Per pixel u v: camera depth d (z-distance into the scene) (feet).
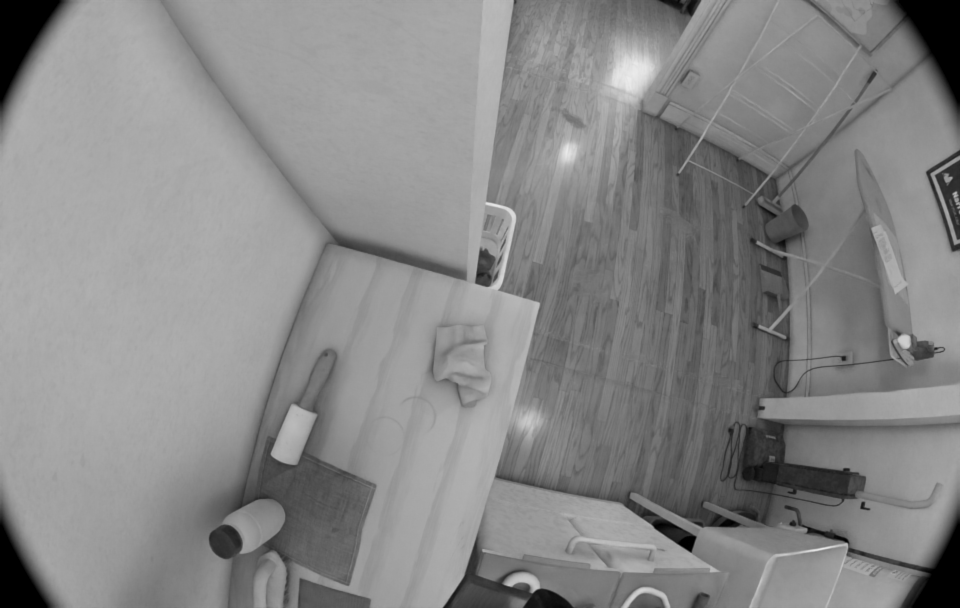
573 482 4.504
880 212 2.850
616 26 7.318
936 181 1.884
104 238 0.594
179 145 0.766
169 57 0.567
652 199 5.766
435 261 2.022
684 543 4.020
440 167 1.078
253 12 0.527
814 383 4.423
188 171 0.847
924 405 1.713
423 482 1.732
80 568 0.426
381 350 1.892
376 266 2.011
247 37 0.608
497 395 1.874
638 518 3.515
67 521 0.436
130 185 0.635
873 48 2.115
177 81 0.642
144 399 0.857
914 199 2.430
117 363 0.720
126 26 0.371
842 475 2.680
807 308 4.971
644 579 2.943
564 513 3.292
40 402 0.410
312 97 0.843
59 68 0.249
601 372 4.920
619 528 3.035
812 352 4.652
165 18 0.472
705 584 2.102
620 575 1.994
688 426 4.790
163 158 0.723
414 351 1.904
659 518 4.023
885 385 2.839
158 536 0.890
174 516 1.013
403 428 1.796
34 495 0.329
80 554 0.449
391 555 1.612
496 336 1.955
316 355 1.858
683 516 4.423
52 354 0.459
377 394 1.831
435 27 0.563
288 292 1.757
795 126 4.765
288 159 1.235
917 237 2.430
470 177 1.092
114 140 0.520
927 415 1.629
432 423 1.814
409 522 1.670
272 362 1.758
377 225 1.714
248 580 1.468
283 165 1.293
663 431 4.752
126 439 0.766
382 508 1.679
